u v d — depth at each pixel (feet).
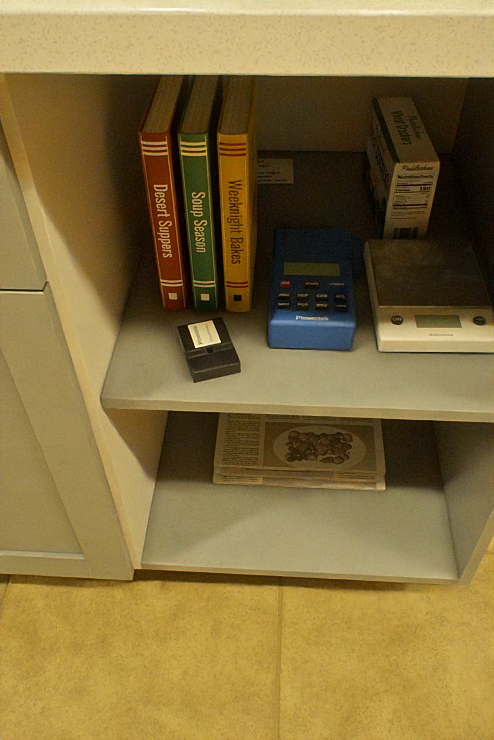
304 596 3.584
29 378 2.213
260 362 2.535
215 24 1.277
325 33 1.276
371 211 3.222
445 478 3.507
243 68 1.334
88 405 2.400
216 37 1.294
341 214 3.209
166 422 3.874
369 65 1.314
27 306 1.977
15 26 1.303
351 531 3.364
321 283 2.627
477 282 2.686
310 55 1.308
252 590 3.612
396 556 3.265
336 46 1.292
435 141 3.562
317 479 3.553
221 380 2.475
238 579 3.657
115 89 2.516
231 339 2.625
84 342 2.233
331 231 2.865
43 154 1.804
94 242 2.310
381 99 3.142
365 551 3.287
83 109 2.138
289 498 3.504
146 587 3.635
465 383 2.443
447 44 1.277
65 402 2.292
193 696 3.244
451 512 3.362
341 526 3.385
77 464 2.561
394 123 2.977
